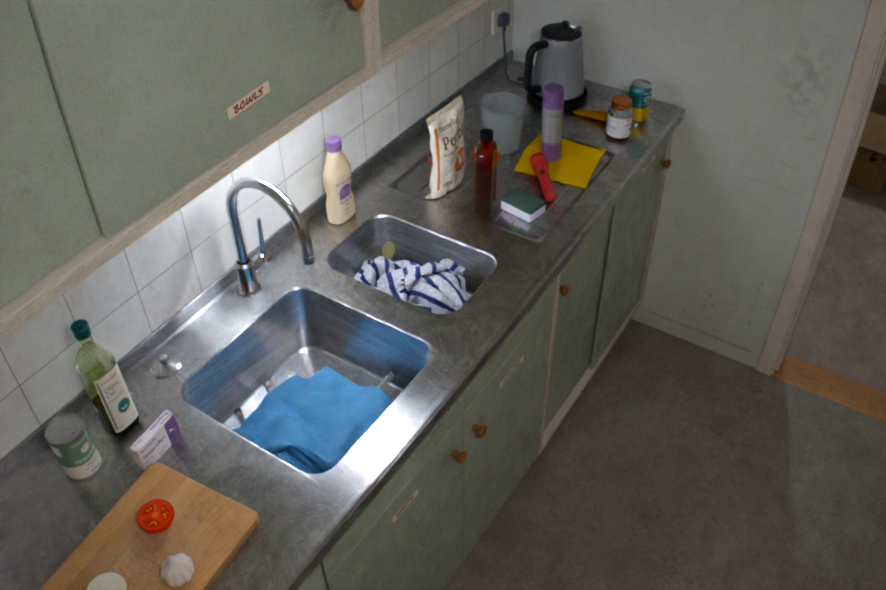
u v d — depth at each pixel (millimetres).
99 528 1333
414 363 1755
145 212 1094
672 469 2509
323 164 1983
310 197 1986
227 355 1706
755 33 2148
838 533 2305
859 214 3493
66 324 1458
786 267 2518
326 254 1909
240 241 1720
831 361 2832
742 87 2262
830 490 2422
